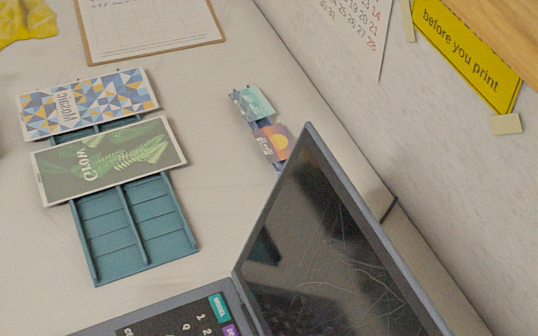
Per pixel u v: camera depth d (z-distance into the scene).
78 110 0.953
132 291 0.777
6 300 0.768
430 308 0.504
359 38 0.832
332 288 0.604
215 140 0.939
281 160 0.909
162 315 0.735
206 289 0.759
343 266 0.590
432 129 0.740
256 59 1.057
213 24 1.108
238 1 1.160
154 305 0.745
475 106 0.653
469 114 0.666
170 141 0.913
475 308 0.768
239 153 0.923
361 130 0.912
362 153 0.932
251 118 0.948
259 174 0.898
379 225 0.554
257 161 0.913
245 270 0.737
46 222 0.842
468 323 0.754
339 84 0.935
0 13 1.119
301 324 0.647
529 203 0.619
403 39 0.741
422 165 0.784
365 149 0.919
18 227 0.837
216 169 0.903
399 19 0.736
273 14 1.096
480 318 0.758
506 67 0.588
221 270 0.797
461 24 0.629
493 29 0.298
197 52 1.067
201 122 0.962
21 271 0.794
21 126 0.930
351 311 0.582
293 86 1.015
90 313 0.758
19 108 0.954
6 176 0.892
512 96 0.593
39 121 0.937
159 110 0.978
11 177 0.891
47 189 0.856
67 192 0.853
